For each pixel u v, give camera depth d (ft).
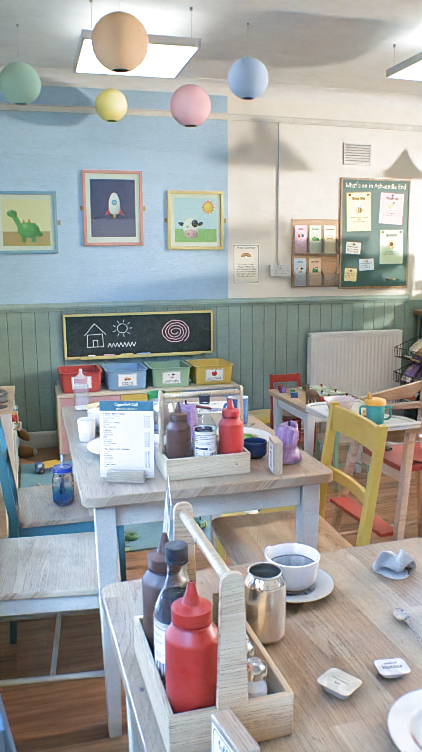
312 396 12.900
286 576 3.666
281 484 5.835
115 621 3.520
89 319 15.250
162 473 5.940
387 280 17.242
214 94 15.220
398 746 2.484
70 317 15.122
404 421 7.770
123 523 5.658
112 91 12.982
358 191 16.597
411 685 2.950
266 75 11.323
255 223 16.032
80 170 14.702
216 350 16.312
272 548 3.893
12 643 7.475
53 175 14.561
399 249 17.187
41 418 15.393
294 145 15.972
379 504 11.740
